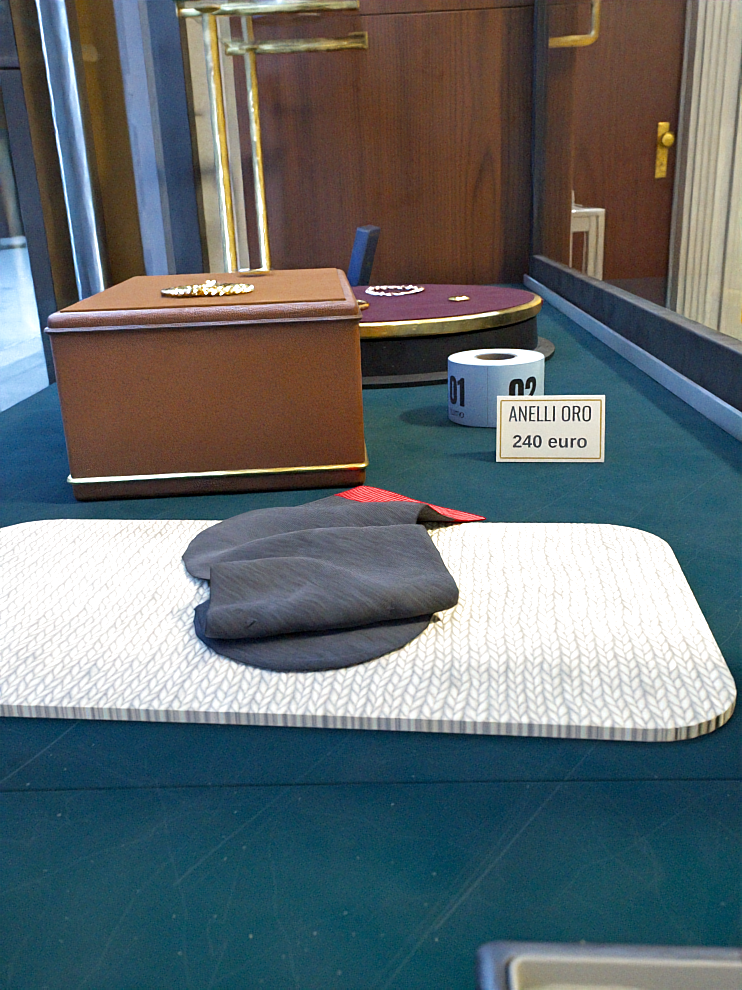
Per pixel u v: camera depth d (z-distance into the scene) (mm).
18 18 1367
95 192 1412
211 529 407
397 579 319
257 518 408
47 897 205
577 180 3704
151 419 460
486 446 545
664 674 277
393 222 1440
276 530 397
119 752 257
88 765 251
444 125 1394
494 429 583
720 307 3710
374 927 192
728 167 3565
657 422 583
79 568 376
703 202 3583
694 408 614
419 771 242
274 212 1440
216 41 1014
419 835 219
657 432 559
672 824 219
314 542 351
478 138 1398
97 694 279
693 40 3467
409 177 1418
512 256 1451
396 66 1371
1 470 537
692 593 340
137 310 447
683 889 199
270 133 1405
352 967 183
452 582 315
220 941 190
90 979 183
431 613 320
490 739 255
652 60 3562
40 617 333
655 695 266
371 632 306
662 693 267
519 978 149
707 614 323
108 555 389
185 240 1409
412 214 1435
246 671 289
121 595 349
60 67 1381
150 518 445
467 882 203
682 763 242
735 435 545
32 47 1378
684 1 3498
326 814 227
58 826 228
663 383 691
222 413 461
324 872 208
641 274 3811
